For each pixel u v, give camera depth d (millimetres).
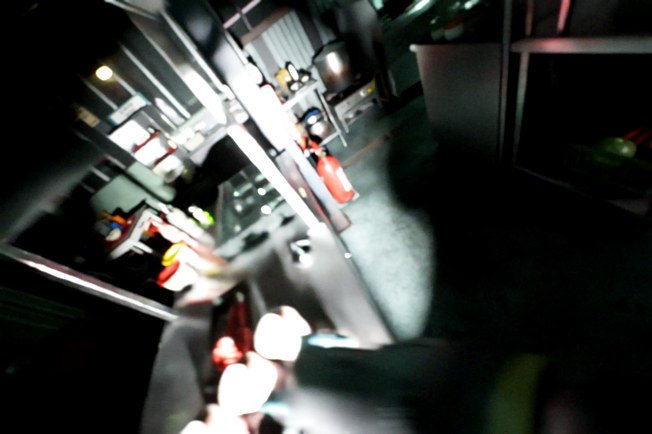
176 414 609
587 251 1123
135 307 773
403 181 2032
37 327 2269
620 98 1338
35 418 1374
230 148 3116
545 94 1242
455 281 1329
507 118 1259
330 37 3223
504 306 1149
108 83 4456
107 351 1832
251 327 665
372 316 516
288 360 131
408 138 2379
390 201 1961
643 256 1019
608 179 1087
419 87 2920
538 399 61
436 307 1295
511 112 1243
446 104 1603
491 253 1327
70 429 1468
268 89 1230
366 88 2799
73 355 1434
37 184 313
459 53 1268
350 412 98
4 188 282
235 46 1135
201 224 1302
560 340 985
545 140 1407
